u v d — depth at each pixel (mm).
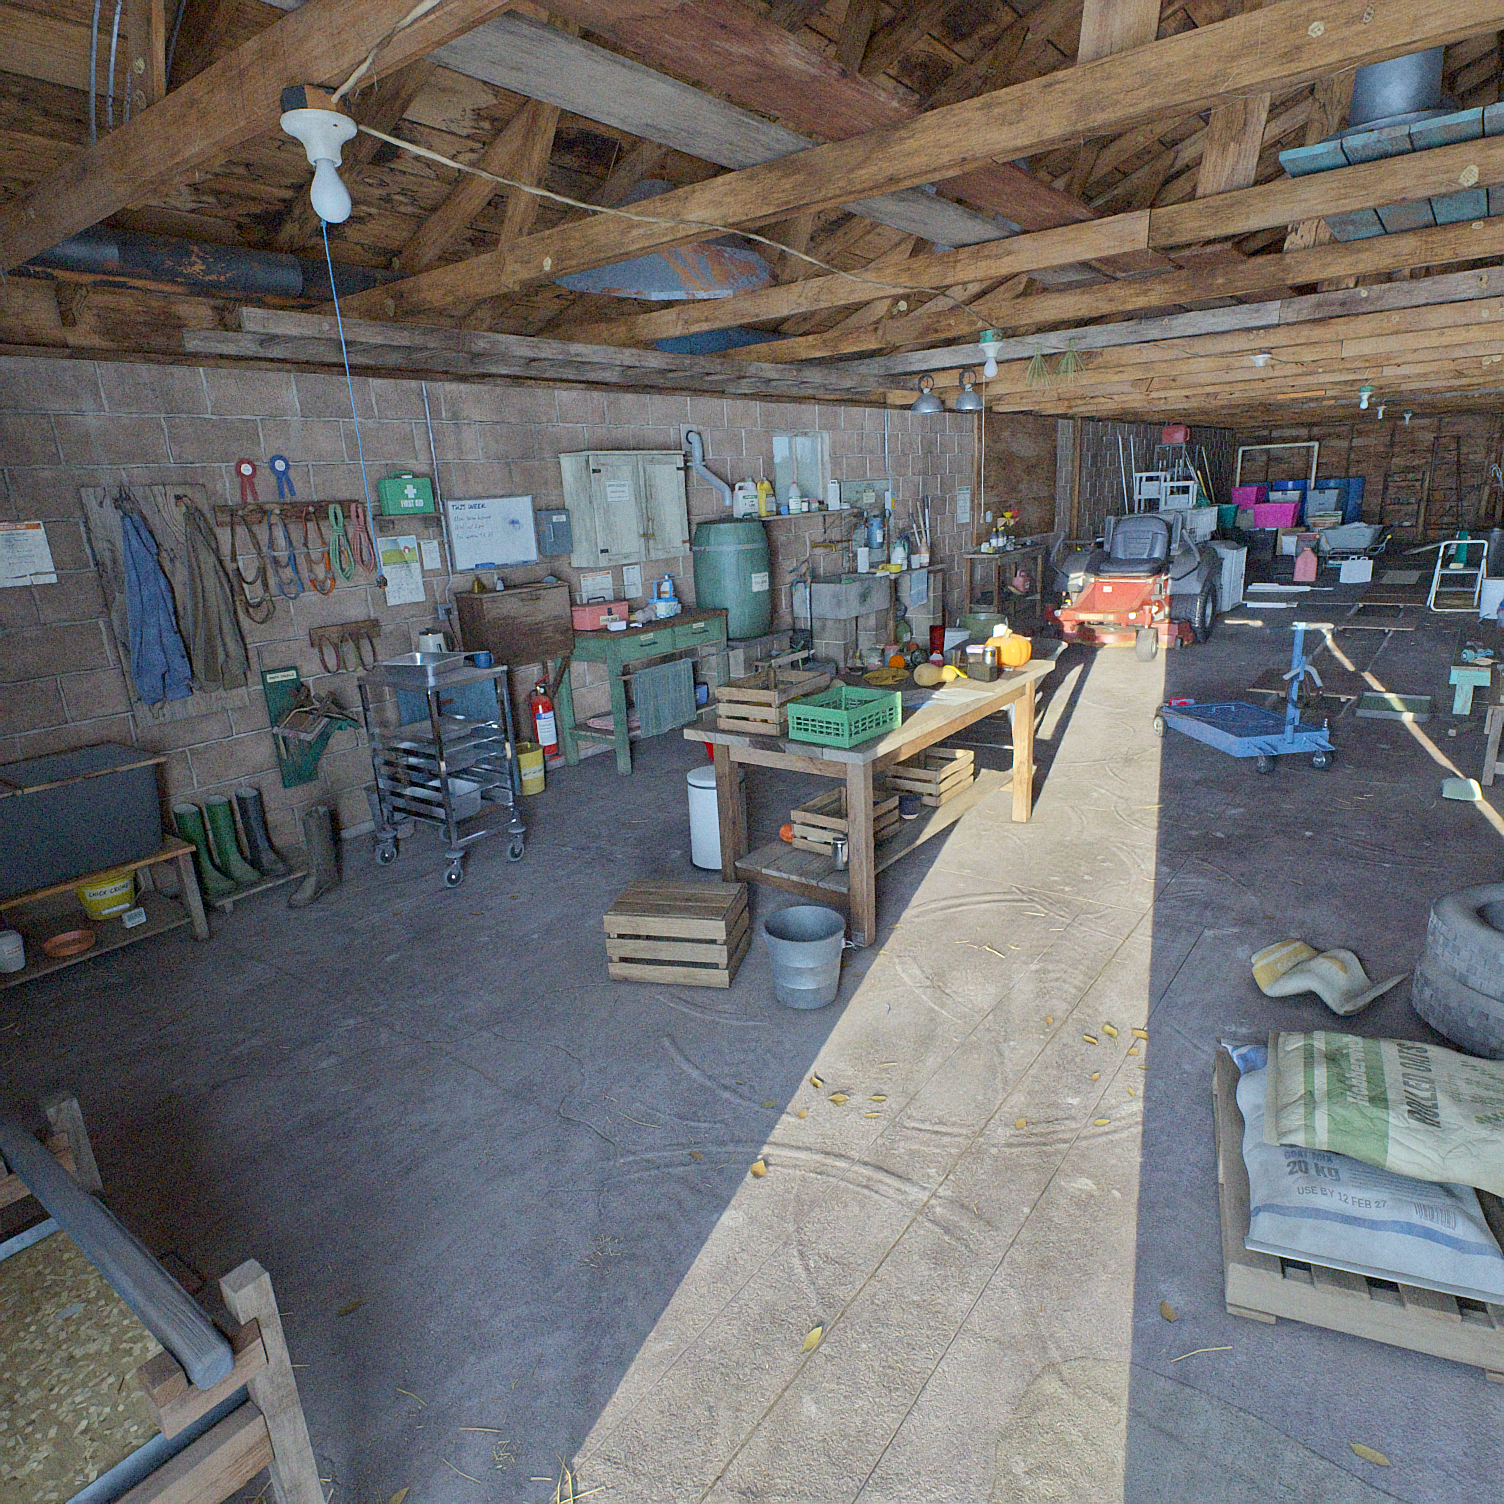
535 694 5822
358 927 3883
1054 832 4482
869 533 8587
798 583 7773
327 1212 2311
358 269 3728
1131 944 3390
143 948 3802
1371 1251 1795
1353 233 3532
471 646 5301
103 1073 2951
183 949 3773
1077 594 9401
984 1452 1656
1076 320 6567
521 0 1327
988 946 3433
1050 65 4629
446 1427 1755
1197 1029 2858
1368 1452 1619
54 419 3717
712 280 3796
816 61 1827
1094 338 5414
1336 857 4026
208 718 4315
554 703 5954
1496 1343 1716
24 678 3745
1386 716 6071
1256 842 4232
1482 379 9967
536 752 5464
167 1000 3378
